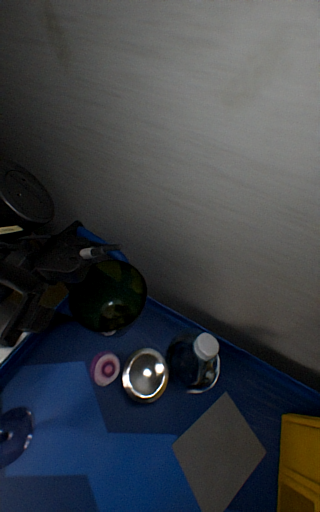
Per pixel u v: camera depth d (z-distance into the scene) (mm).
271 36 128
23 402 298
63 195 406
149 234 351
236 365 362
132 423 296
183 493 257
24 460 261
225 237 267
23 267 200
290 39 125
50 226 569
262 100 152
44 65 222
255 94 151
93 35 178
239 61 143
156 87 182
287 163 172
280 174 181
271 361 467
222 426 303
